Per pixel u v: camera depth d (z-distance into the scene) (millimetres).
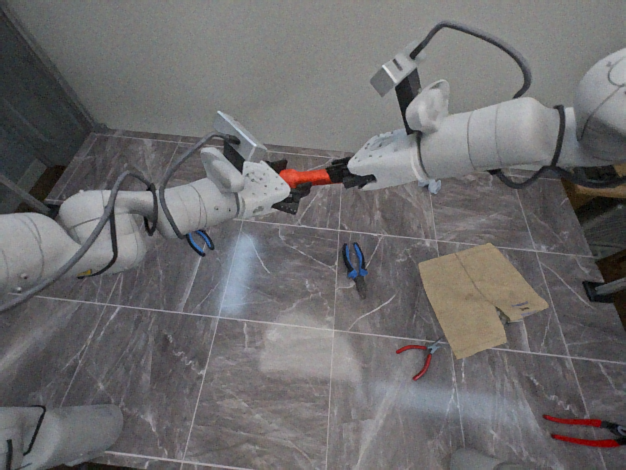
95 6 720
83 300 767
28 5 735
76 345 713
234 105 935
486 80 780
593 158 271
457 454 616
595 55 700
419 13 662
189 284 798
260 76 838
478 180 1015
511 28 669
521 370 716
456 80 788
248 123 994
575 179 293
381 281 819
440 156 332
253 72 829
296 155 1047
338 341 736
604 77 221
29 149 1821
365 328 754
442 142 326
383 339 742
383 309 780
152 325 742
